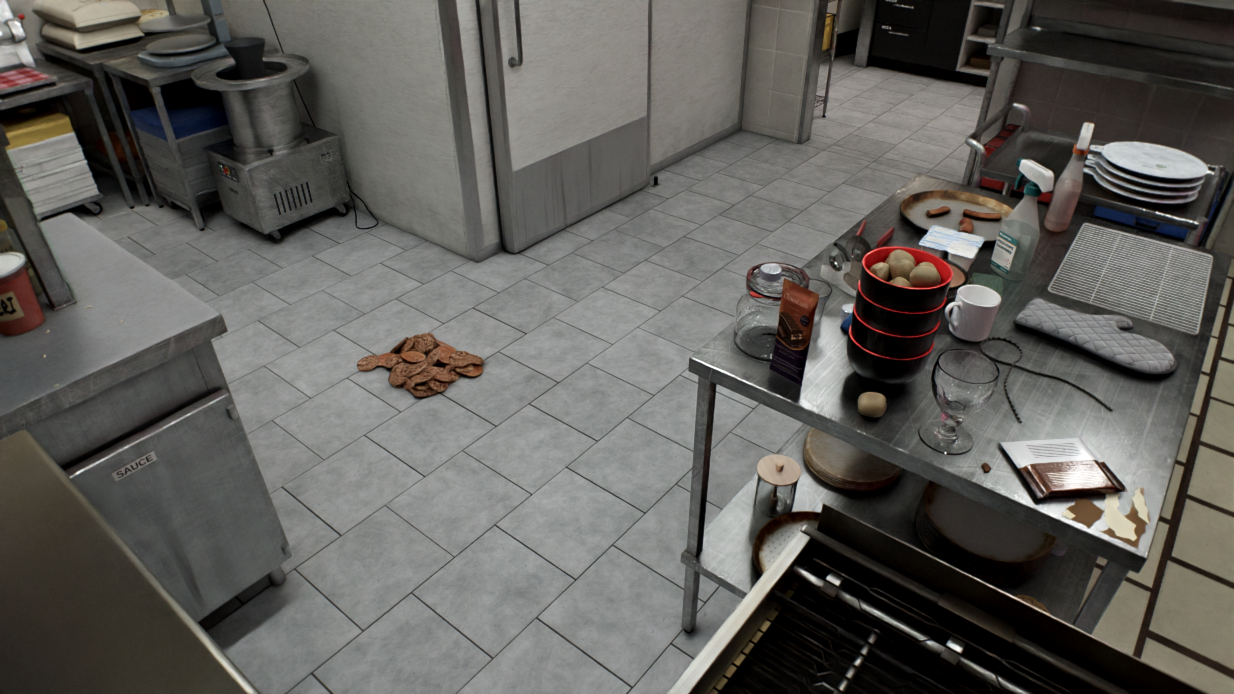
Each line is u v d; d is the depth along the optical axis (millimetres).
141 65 3726
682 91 4500
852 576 672
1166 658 1945
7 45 3871
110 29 3995
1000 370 1467
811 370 1470
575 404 2817
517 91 3364
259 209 3688
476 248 3644
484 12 3124
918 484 2031
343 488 2472
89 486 1543
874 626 679
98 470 1546
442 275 3598
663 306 3364
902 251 1358
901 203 2042
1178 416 1351
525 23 3255
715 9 4458
